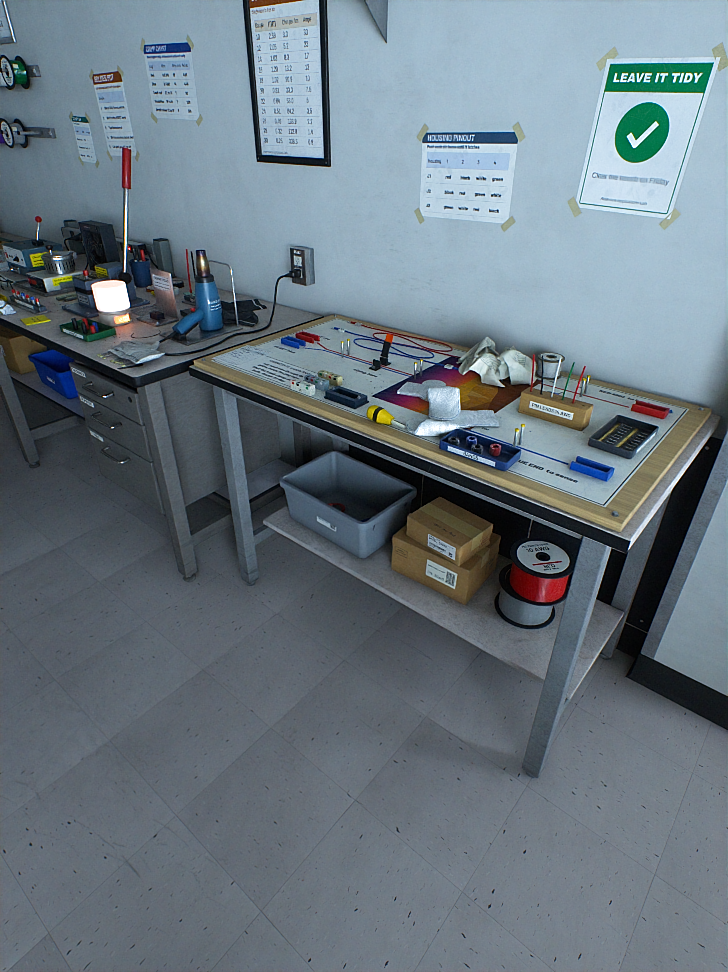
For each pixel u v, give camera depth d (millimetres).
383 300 1846
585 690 1679
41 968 1139
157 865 1291
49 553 2203
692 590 1482
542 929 1190
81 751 1520
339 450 2165
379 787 1437
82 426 3098
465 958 1149
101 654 1792
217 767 1482
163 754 1512
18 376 3164
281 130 1822
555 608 1651
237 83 1863
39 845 1327
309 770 1474
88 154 2567
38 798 1417
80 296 2068
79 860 1300
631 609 1725
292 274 1947
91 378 1836
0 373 2471
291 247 1956
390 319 1859
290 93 1743
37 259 2475
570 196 1362
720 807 1398
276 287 1934
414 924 1197
